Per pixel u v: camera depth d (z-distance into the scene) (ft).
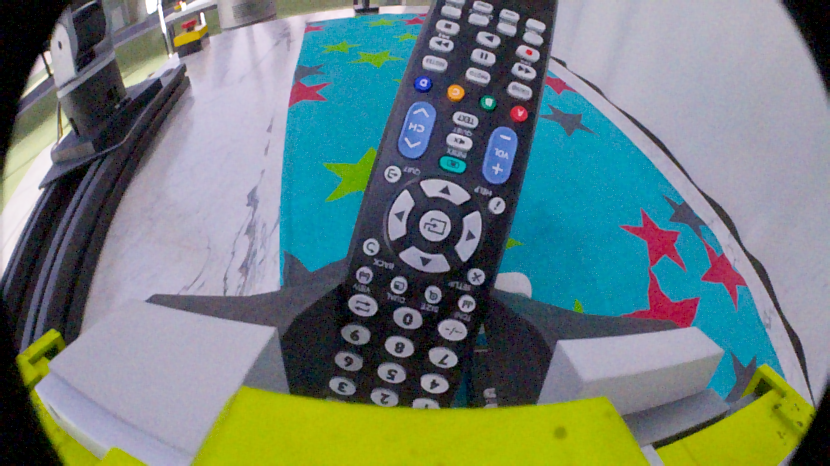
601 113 1.200
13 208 3.825
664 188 0.905
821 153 0.375
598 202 0.819
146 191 0.756
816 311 0.441
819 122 0.351
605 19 1.181
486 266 0.328
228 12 3.970
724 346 0.532
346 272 0.323
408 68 0.323
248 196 0.756
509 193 0.327
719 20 0.614
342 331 0.319
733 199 0.836
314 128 0.955
